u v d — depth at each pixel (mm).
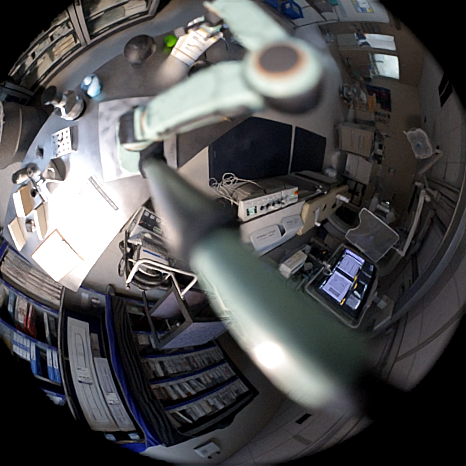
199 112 134
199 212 84
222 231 88
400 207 3108
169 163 579
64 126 265
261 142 1860
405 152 2411
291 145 2226
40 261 313
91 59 428
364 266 1753
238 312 50
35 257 287
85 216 453
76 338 525
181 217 88
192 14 579
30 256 263
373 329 943
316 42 1418
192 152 629
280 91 81
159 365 997
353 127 2453
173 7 422
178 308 1344
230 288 57
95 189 448
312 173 2499
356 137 2479
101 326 1149
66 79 378
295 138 2201
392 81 1499
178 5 419
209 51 420
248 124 1639
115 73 290
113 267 1414
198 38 254
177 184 130
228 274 61
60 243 392
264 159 2014
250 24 67
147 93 409
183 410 473
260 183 1970
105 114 347
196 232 83
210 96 117
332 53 1769
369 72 1750
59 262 399
